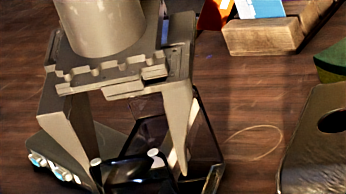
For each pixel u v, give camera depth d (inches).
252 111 35.69
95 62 27.71
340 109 30.57
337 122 32.73
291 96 35.65
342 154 28.33
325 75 35.04
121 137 35.25
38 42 49.38
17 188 36.83
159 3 29.30
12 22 53.40
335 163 28.09
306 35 38.81
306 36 38.86
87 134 29.40
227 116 36.02
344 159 28.05
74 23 27.37
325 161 28.31
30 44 49.53
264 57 39.14
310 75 36.52
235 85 37.92
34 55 48.03
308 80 36.25
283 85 36.58
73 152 28.80
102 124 36.81
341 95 31.22
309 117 30.74
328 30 39.24
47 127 28.30
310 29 38.99
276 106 35.40
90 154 29.25
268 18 39.03
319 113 30.74
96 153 29.80
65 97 28.44
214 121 36.03
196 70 40.27
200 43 42.45
